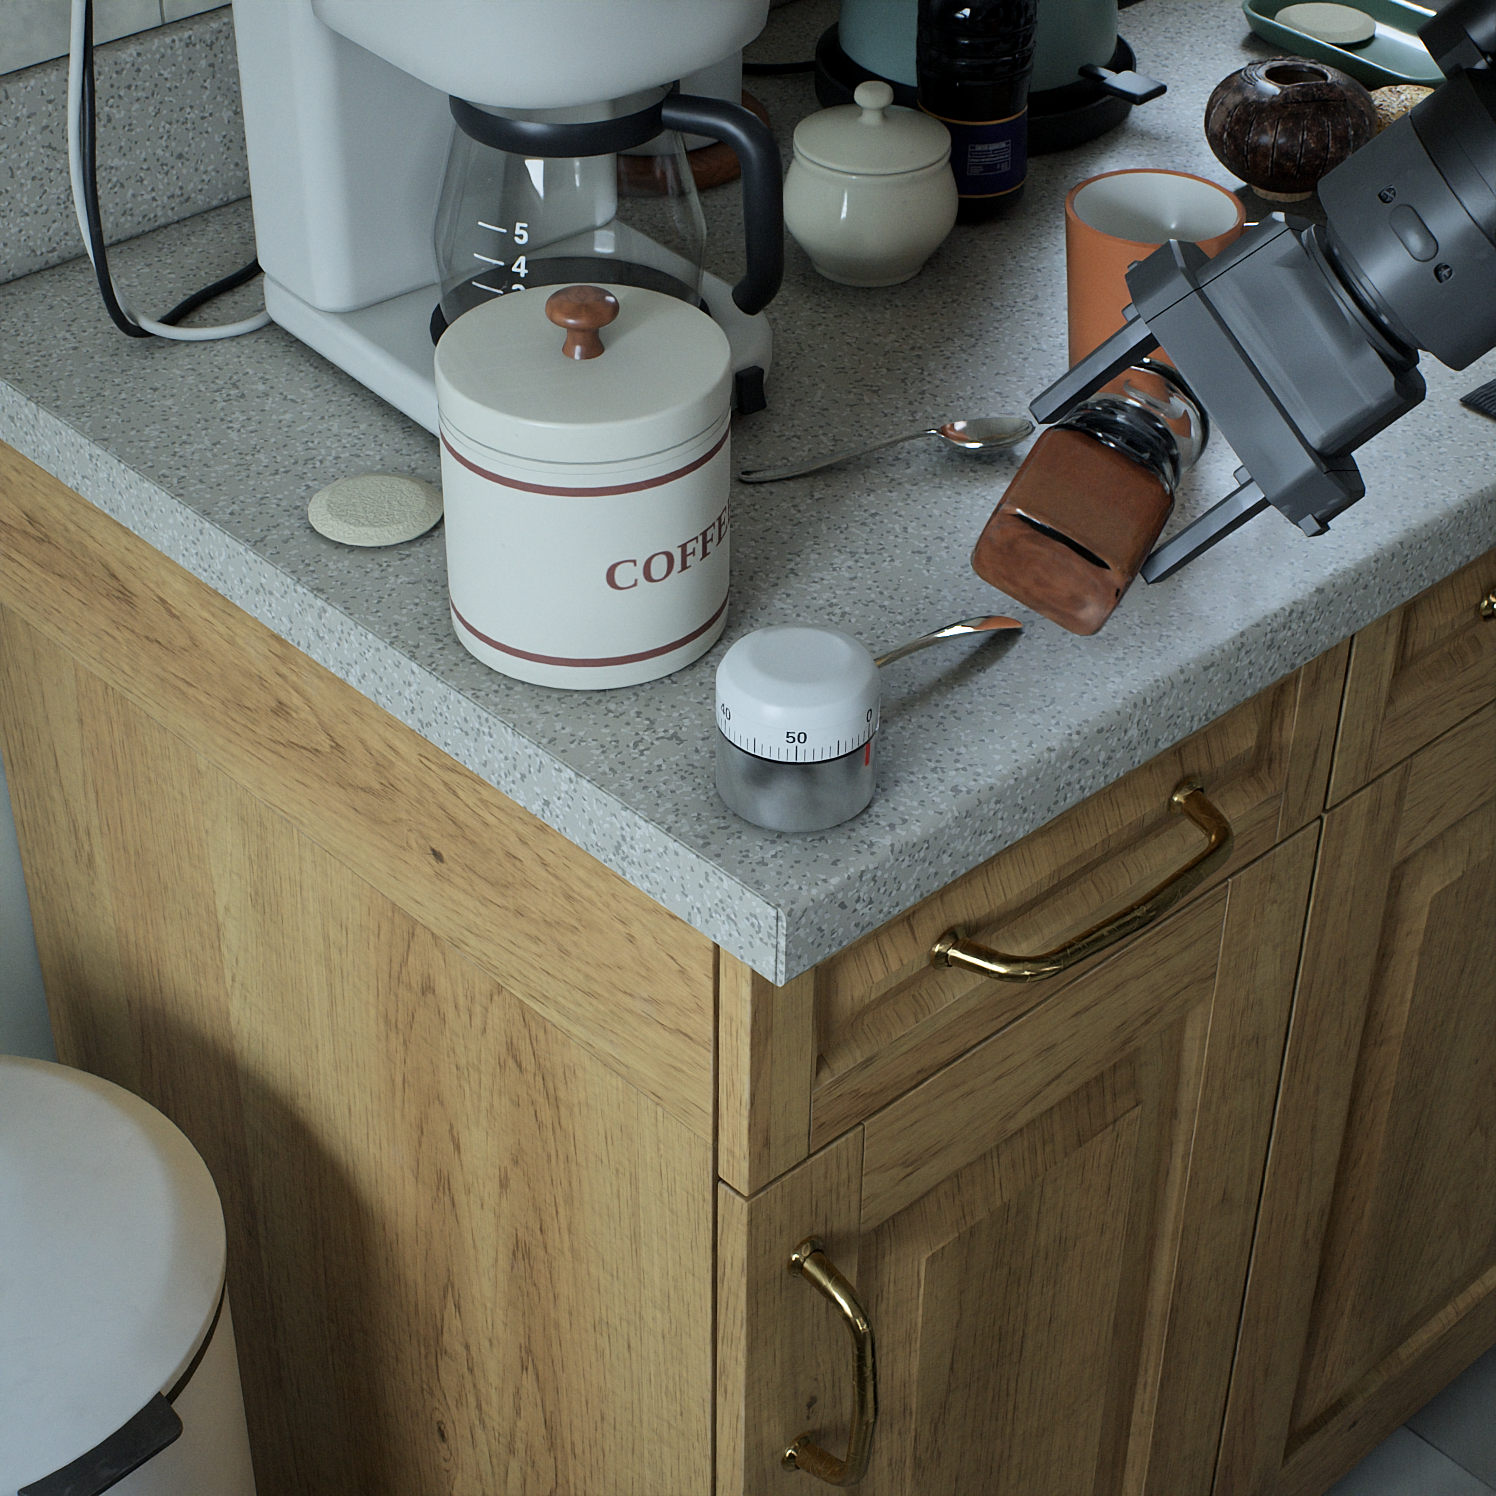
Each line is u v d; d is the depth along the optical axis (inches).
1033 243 58.74
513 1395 56.85
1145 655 46.97
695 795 43.82
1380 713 55.12
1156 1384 62.34
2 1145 53.96
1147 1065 55.45
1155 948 53.04
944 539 49.71
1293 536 49.93
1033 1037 51.32
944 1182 52.11
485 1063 51.78
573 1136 50.43
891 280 57.07
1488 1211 72.10
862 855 42.70
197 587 52.46
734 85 60.69
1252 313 41.92
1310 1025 59.39
